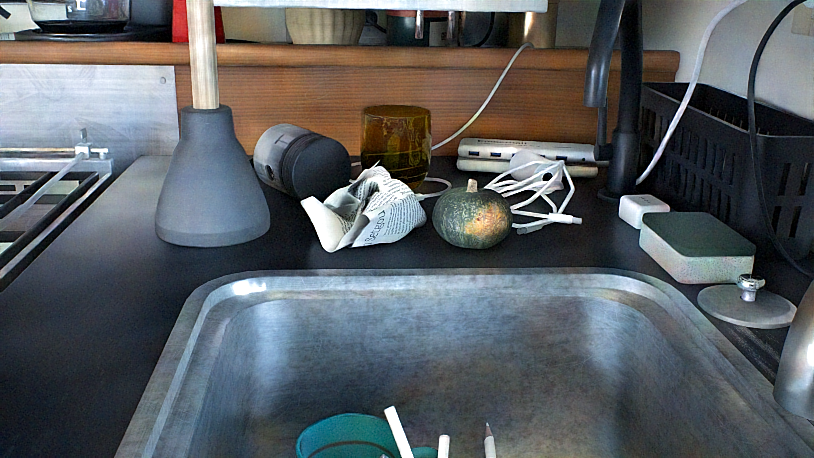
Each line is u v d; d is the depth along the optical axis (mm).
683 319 584
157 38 1080
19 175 908
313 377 644
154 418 435
